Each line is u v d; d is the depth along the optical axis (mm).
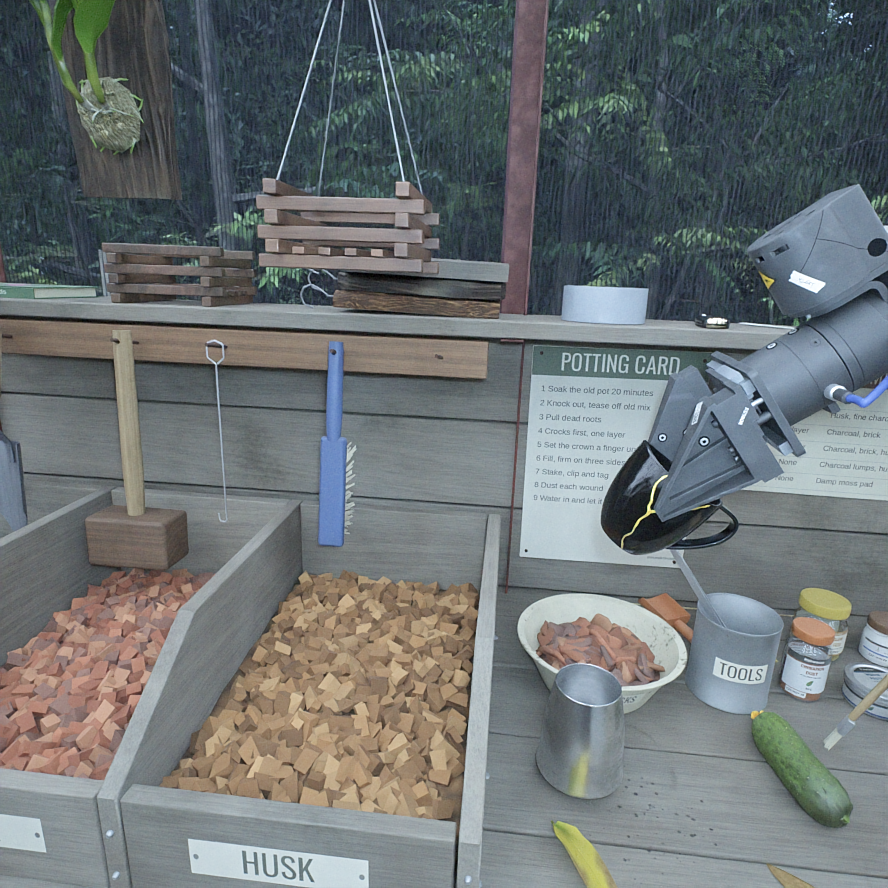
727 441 428
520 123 857
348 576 875
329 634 739
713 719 739
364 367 778
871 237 397
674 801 619
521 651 861
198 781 537
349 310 839
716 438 428
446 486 999
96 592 848
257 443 1013
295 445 1007
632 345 906
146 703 530
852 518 942
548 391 934
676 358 901
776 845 574
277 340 780
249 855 480
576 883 530
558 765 602
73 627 764
